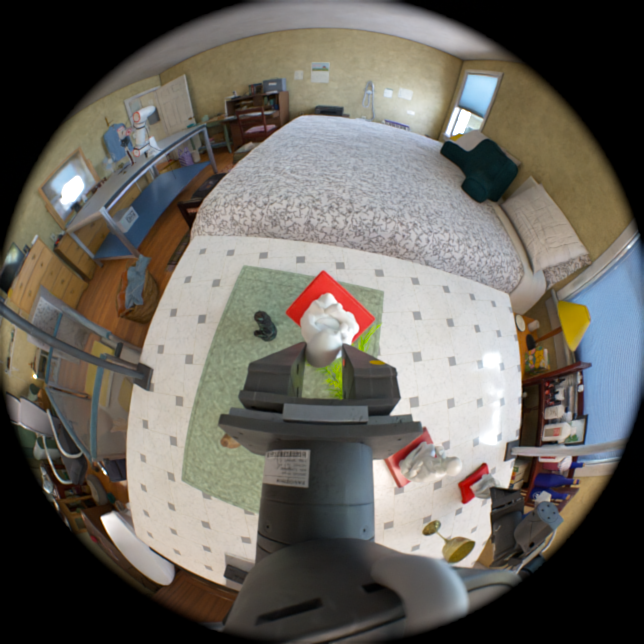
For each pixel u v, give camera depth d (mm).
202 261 503
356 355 143
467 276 769
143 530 166
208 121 1868
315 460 76
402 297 482
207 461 311
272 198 690
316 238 777
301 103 1991
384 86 1483
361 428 83
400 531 259
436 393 394
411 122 2005
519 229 712
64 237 765
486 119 858
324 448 81
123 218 1308
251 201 694
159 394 358
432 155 1089
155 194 1716
